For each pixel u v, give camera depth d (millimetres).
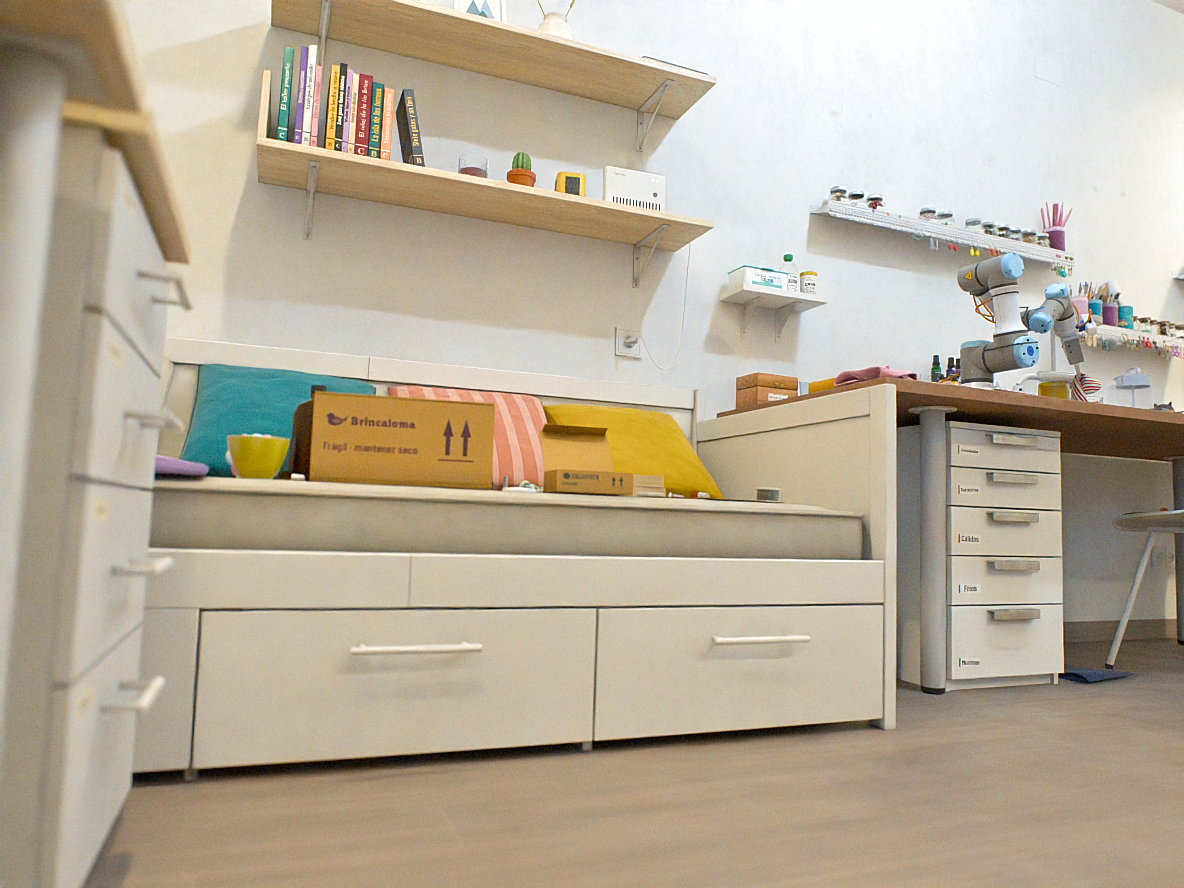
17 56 582
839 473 1802
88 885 832
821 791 1223
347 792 1150
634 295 2448
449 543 1353
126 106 678
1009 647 2080
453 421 1487
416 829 1024
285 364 2018
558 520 1427
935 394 1866
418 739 1279
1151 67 3462
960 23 3047
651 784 1234
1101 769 1371
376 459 1447
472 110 2301
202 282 2007
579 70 2283
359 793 1148
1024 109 3141
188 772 1179
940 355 2881
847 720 1583
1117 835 1067
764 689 1518
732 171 2612
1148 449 2847
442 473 1474
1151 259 3359
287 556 1228
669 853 976
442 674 1301
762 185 2651
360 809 1086
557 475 1512
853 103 2821
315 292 2106
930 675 1981
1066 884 913
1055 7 3258
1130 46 3419
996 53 3107
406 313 2189
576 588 1396
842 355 2720
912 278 2860
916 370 2835
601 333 2398
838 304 2730
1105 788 1267
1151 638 3170
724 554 1545
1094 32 3337
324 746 1227
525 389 2246
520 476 1914
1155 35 3491
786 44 2732
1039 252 2968
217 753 1173
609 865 936
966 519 2057
